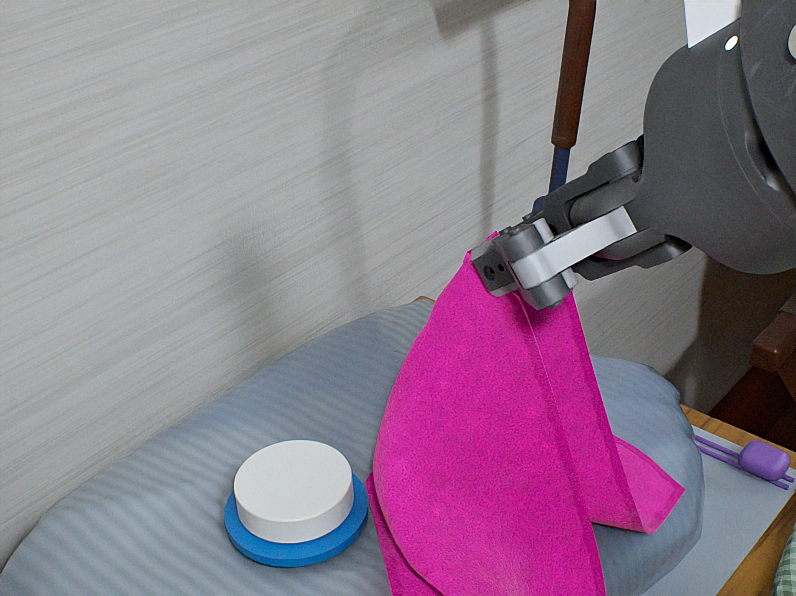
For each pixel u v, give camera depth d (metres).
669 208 0.306
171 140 0.632
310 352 0.628
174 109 0.627
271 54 0.672
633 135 1.097
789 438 1.789
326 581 0.471
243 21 0.645
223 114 0.657
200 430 0.569
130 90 0.598
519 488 0.474
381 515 0.504
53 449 0.641
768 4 0.257
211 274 0.695
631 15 1.011
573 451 0.474
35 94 0.553
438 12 0.786
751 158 0.278
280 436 0.558
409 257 0.861
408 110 0.797
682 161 0.296
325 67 0.713
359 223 0.796
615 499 0.478
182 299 0.682
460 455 0.463
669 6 1.064
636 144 0.339
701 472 0.568
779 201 0.280
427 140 0.828
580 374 0.466
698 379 1.504
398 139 0.799
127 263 0.638
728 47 0.286
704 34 0.303
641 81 1.071
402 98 0.787
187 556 0.495
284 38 0.676
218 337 0.719
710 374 1.537
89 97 0.579
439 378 0.451
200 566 0.490
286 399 0.585
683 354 1.424
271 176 0.708
